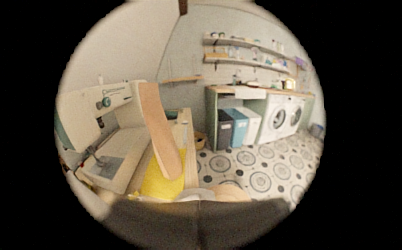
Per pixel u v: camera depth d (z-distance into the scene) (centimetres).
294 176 55.3
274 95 87.3
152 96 17.0
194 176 23.4
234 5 65.2
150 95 15.6
